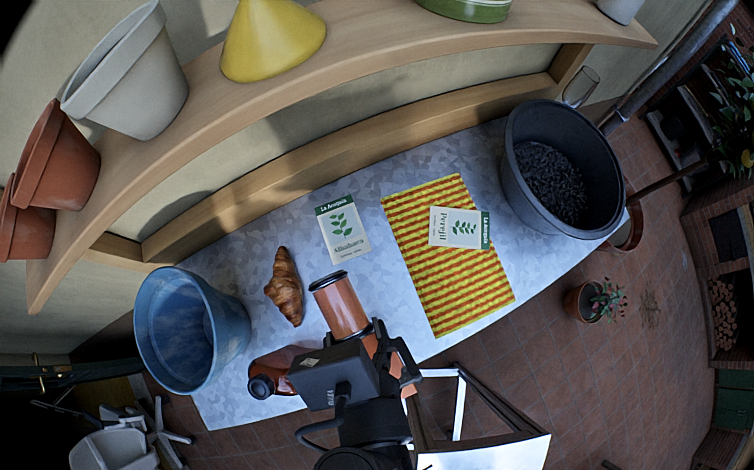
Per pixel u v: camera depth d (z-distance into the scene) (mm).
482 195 538
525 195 404
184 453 1006
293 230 519
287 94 156
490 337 1255
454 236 509
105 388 1050
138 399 1025
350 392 178
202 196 437
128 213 331
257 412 427
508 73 504
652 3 252
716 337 1035
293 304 446
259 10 115
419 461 397
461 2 149
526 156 550
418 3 171
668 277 1306
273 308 482
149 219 386
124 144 143
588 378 1170
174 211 420
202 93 150
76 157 102
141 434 681
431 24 165
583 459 1010
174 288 370
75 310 405
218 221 453
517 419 513
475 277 494
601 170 471
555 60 482
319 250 509
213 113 144
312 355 207
